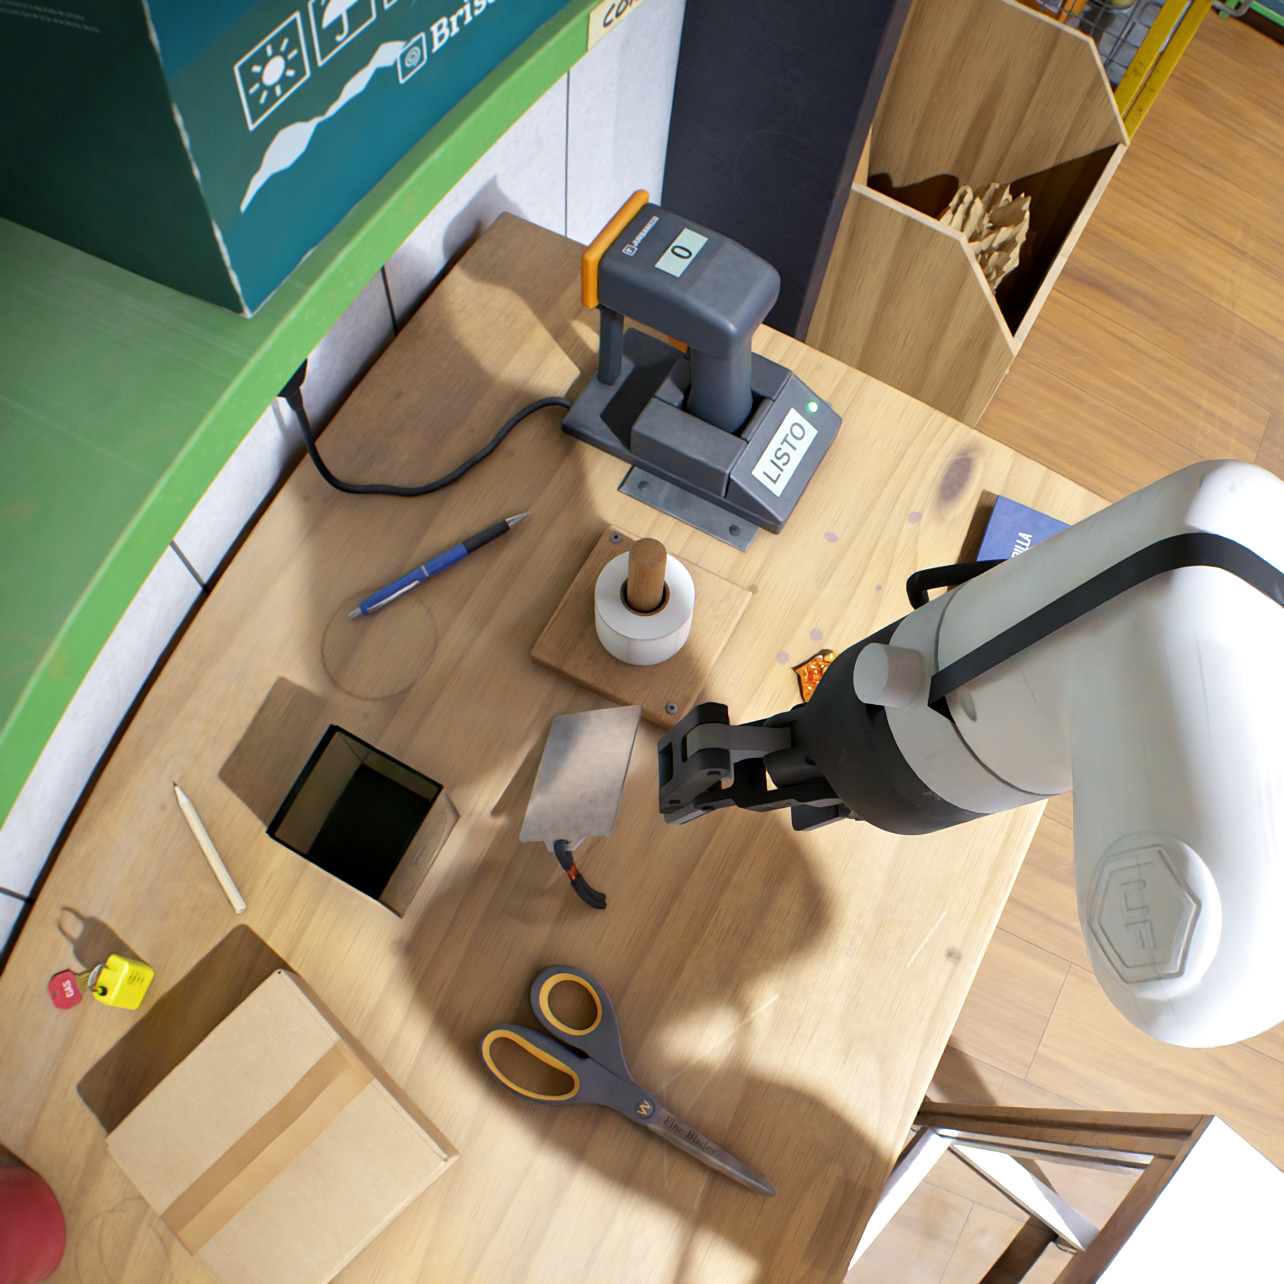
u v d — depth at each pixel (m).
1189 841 0.264
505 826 0.696
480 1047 0.649
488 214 0.813
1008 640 0.311
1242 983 0.257
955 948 0.750
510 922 0.684
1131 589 0.281
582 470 0.764
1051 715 0.315
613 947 0.696
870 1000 0.728
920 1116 1.506
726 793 0.447
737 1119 0.690
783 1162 0.690
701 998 0.702
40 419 0.194
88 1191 0.572
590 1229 0.652
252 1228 0.552
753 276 0.632
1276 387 2.062
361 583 0.707
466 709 0.707
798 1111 0.700
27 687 0.183
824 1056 0.713
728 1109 0.690
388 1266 0.615
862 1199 0.697
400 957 0.661
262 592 0.688
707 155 1.086
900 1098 0.718
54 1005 0.591
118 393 0.200
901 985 0.736
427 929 0.670
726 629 0.746
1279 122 2.299
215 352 0.207
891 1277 1.510
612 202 1.048
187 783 0.649
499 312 0.778
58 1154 0.572
